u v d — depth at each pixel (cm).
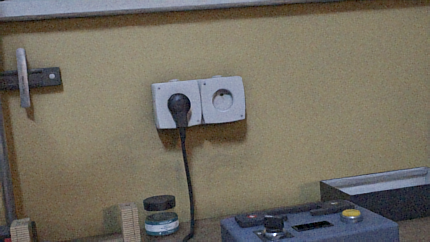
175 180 95.2
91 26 89.5
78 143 90.6
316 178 101.8
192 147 95.4
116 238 87.6
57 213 90.8
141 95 92.5
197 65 94.4
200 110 89.9
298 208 70.9
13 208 83.9
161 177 94.6
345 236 60.7
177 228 87.3
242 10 95.4
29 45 87.4
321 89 100.4
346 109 102.0
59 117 89.5
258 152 98.5
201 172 96.2
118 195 93.0
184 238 81.8
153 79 92.7
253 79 97.0
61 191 90.6
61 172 90.4
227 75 95.8
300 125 100.0
